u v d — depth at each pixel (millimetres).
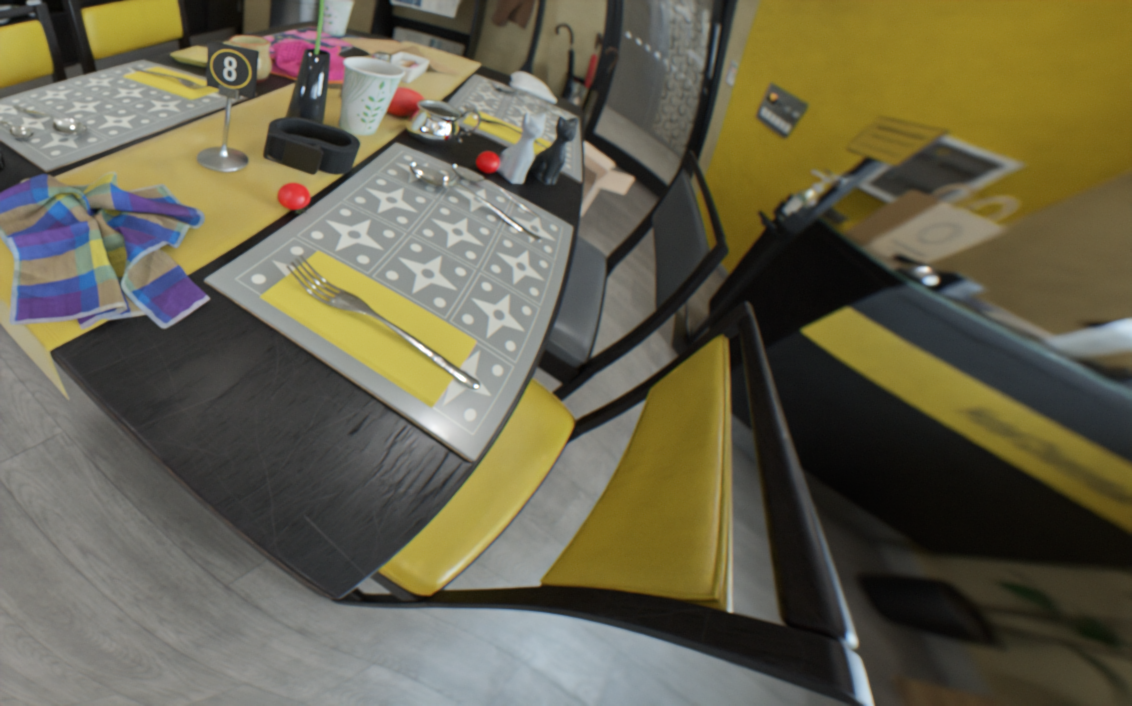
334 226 363
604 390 446
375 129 493
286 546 150
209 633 363
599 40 971
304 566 134
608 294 712
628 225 885
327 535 149
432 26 1944
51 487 744
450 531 221
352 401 225
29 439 853
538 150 406
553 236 285
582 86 1136
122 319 318
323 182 426
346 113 496
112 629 415
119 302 306
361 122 485
